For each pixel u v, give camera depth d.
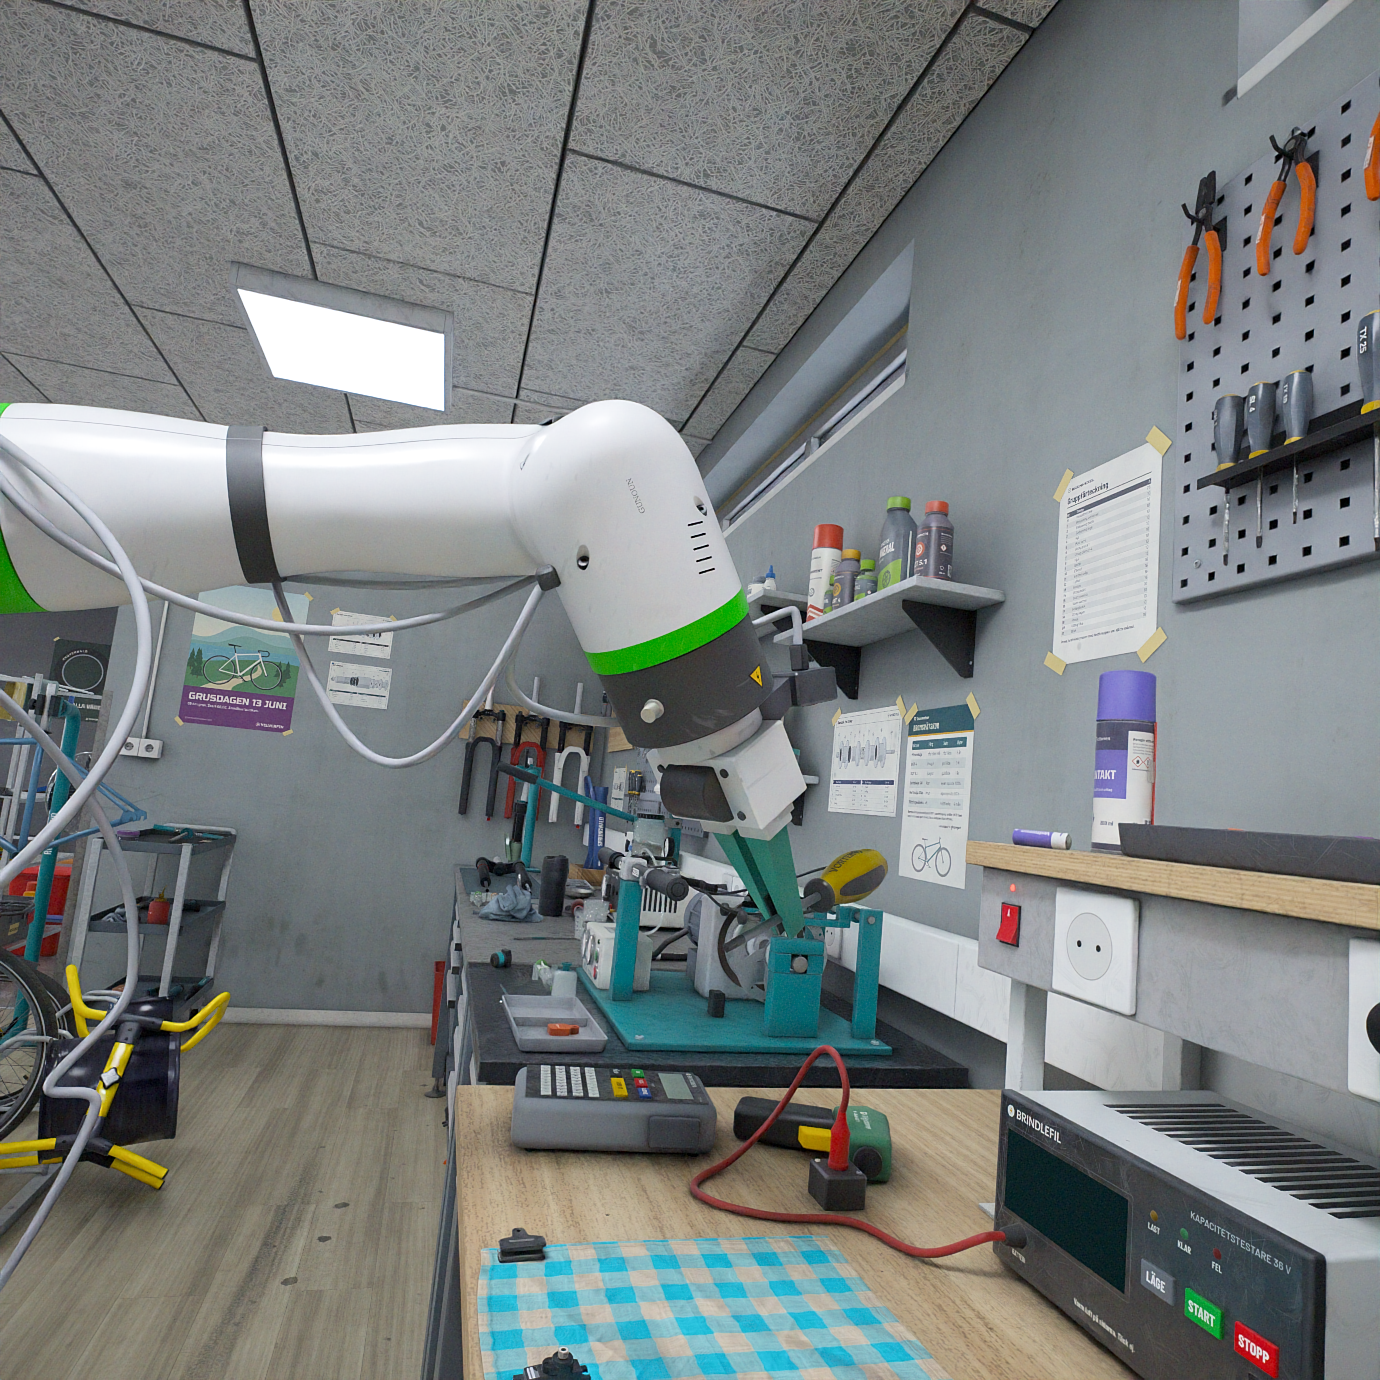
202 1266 2.154
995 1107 1.113
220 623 4.314
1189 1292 0.533
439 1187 2.699
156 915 3.530
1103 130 1.288
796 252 2.151
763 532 2.583
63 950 4.012
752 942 1.470
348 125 1.869
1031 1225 0.672
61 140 1.998
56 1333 1.853
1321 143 0.909
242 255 2.391
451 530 0.567
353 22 1.608
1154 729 0.807
